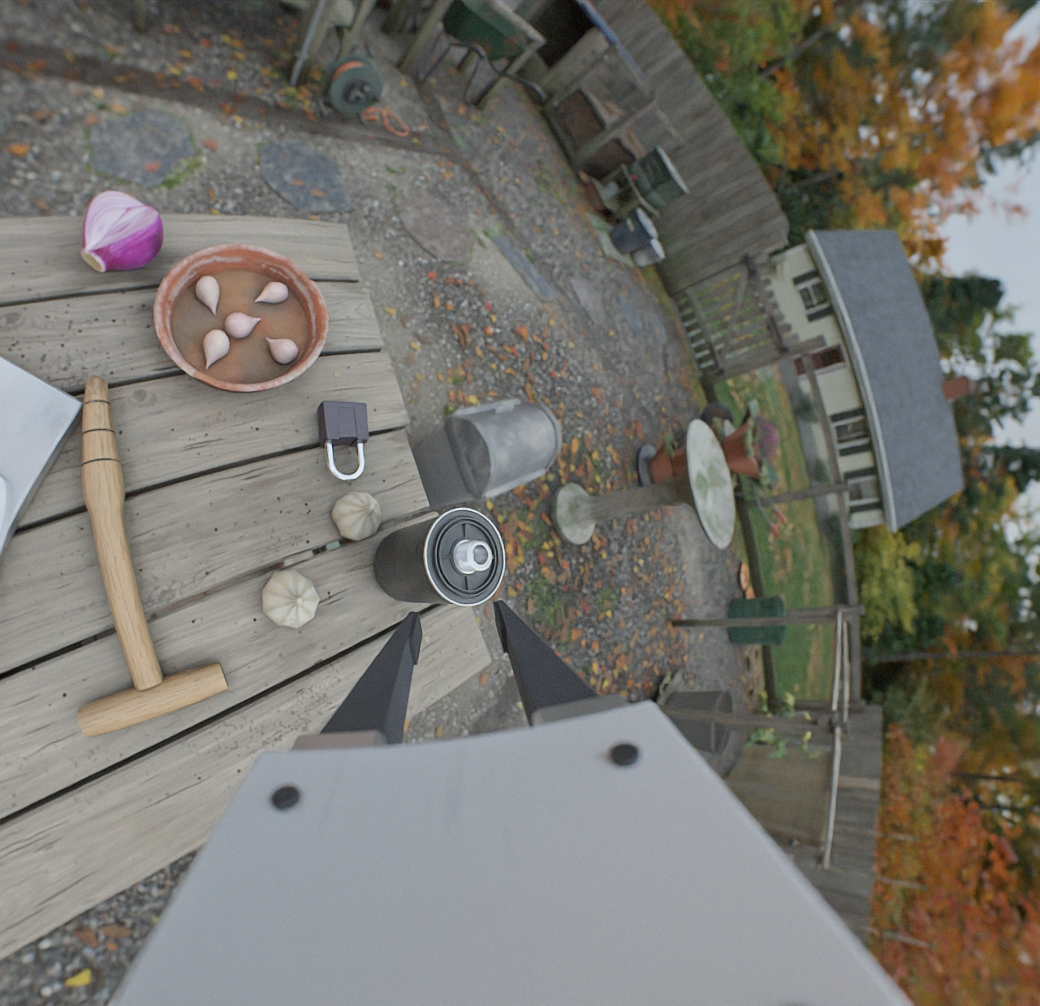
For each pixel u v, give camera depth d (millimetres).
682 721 1959
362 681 120
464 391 1556
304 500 335
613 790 56
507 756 68
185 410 266
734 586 3599
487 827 51
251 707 273
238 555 288
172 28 686
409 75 1599
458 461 1024
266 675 287
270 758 66
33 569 171
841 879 1867
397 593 346
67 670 178
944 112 7358
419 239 1490
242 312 299
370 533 353
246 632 282
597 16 2094
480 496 1020
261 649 288
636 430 2543
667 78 2599
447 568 295
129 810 184
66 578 188
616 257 2957
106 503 199
